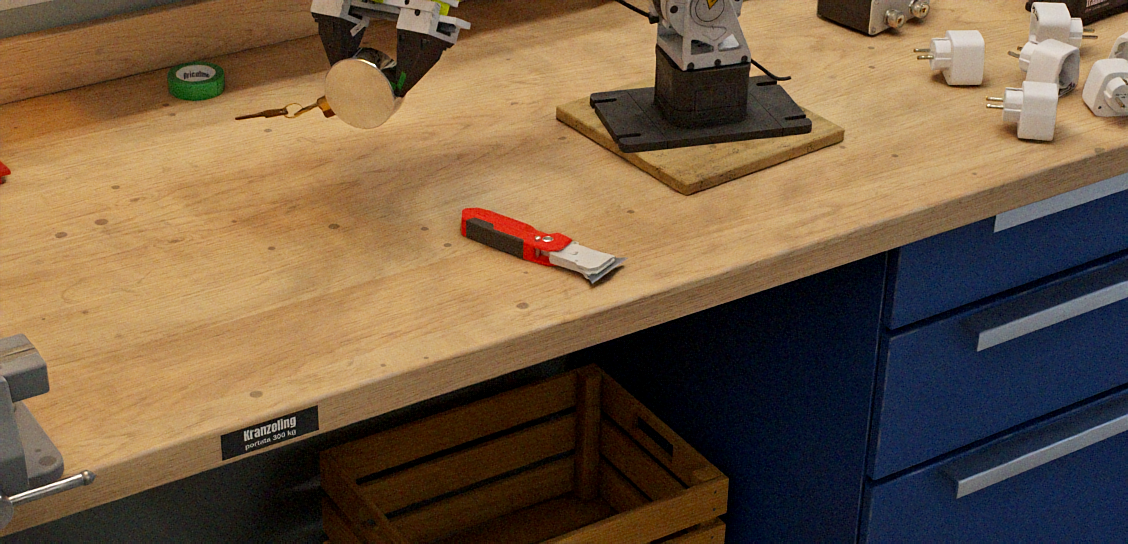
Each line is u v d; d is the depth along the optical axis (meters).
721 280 1.993
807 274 2.055
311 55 2.395
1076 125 2.273
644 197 2.112
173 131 2.221
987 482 2.417
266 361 1.836
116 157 2.167
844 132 2.248
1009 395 2.425
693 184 2.114
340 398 1.802
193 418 1.757
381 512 2.463
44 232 2.028
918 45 2.451
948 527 2.474
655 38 2.454
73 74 2.298
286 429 1.784
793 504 2.509
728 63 2.174
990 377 2.390
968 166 2.184
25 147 2.183
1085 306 2.371
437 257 1.999
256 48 2.409
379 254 2.002
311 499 2.780
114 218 2.054
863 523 2.397
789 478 2.502
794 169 2.171
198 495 2.674
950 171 2.174
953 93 2.338
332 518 2.587
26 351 1.612
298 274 1.967
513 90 2.324
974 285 2.301
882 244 2.096
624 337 2.756
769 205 2.102
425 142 2.210
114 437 1.731
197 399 1.782
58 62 2.282
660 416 2.728
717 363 2.574
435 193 2.111
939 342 2.312
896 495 2.391
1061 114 2.297
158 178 2.129
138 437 1.732
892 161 2.191
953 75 2.341
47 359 1.832
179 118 2.249
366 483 2.628
